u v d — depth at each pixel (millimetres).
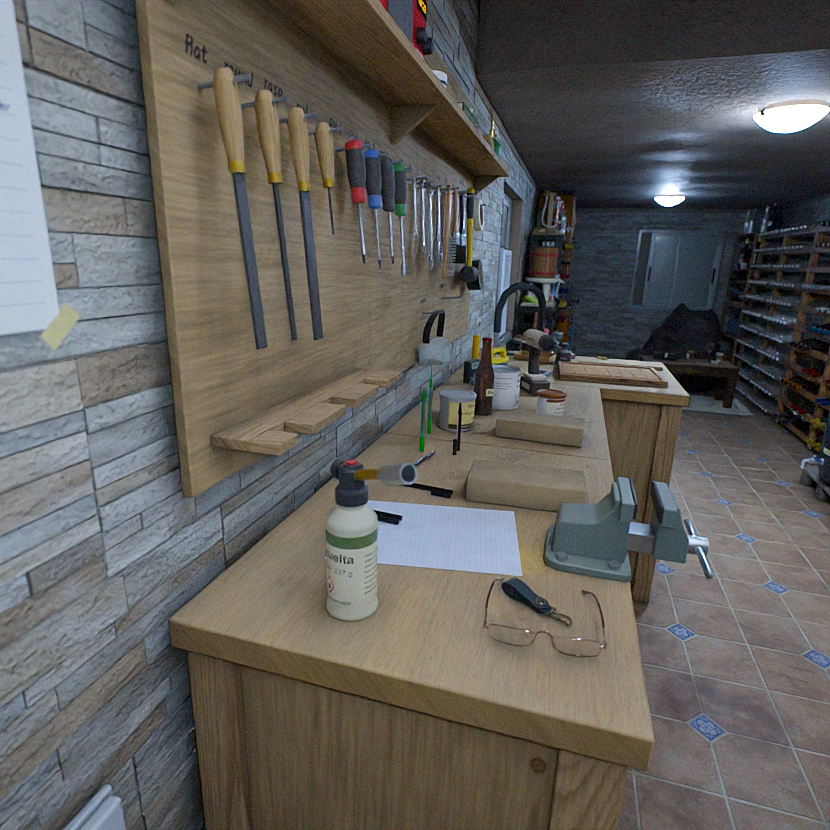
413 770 655
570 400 1798
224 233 663
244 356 731
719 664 1854
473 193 1857
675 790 1403
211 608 690
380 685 597
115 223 553
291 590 733
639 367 2302
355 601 667
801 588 2312
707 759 1494
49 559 520
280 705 692
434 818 666
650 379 2106
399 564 801
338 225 968
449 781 644
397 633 655
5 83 430
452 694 572
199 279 628
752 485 3398
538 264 4340
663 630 2018
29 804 524
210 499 757
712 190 4973
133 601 630
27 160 453
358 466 646
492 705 561
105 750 615
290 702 685
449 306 1887
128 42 545
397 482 563
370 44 826
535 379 1856
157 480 647
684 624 2055
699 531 2786
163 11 536
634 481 2080
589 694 571
